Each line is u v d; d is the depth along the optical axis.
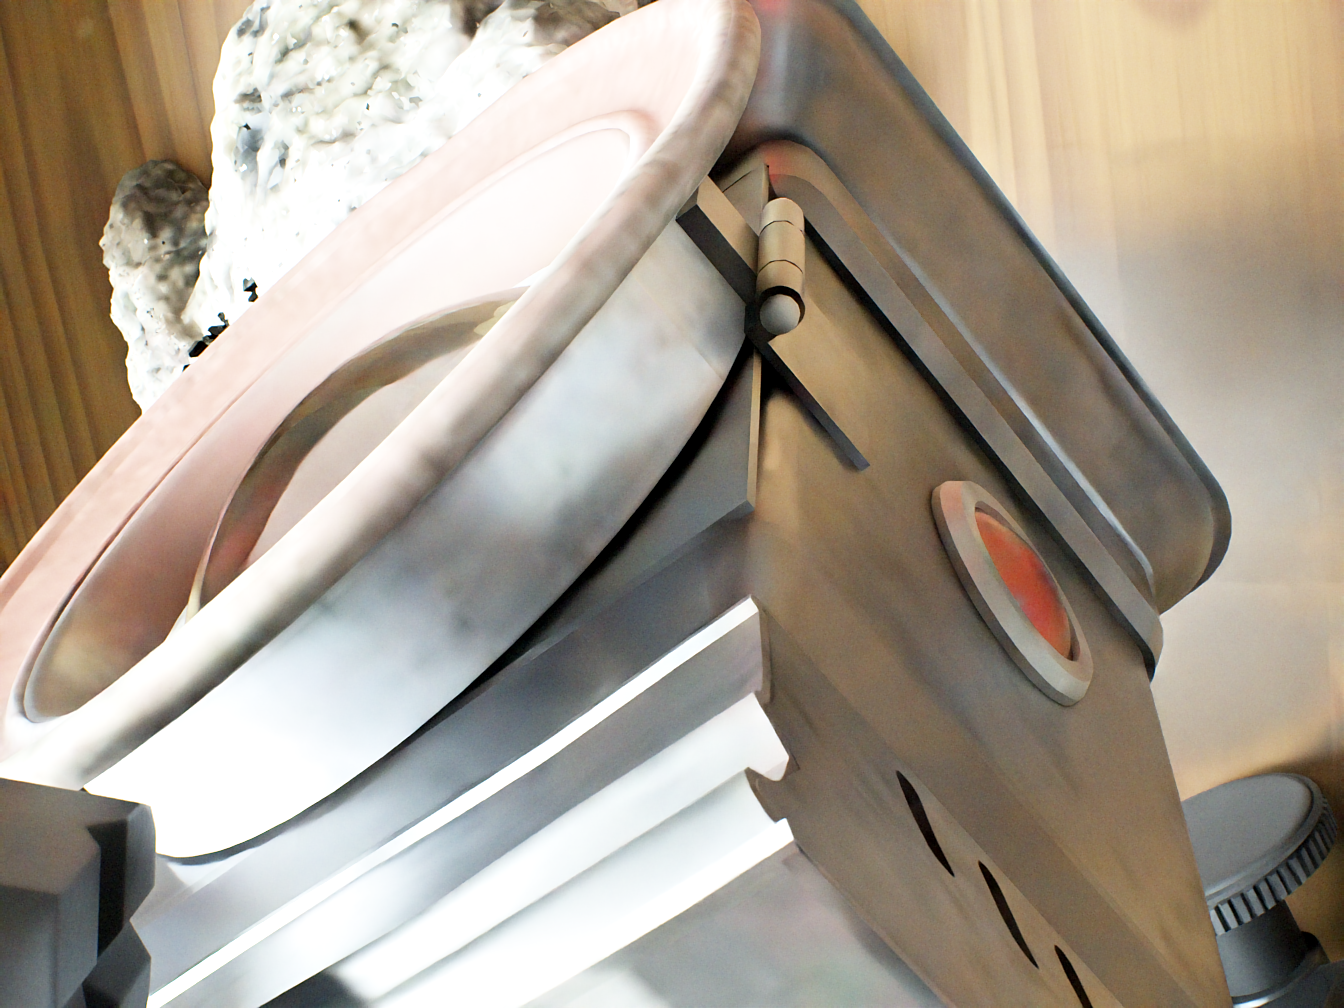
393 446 0.104
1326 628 0.272
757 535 0.112
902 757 0.112
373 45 0.240
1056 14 0.258
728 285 0.135
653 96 0.145
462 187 0.172
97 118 0.330
